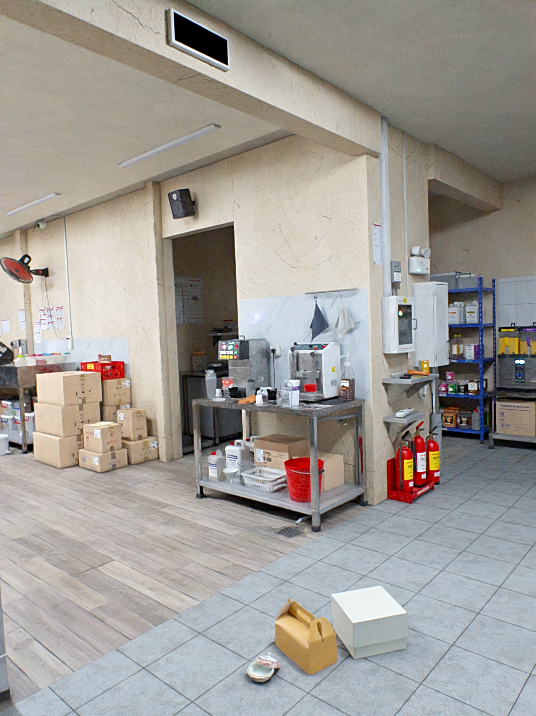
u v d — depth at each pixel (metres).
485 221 5.843
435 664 2.012
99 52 2.209
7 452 5.918
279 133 4.019
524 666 1.976
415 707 1.789
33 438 5.575
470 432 5.664
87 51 2.595
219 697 1.877
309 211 4.017
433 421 4.440
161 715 1.797
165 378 5.302
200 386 6.150
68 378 5.261
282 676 1.979
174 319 5.378
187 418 6.451
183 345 6.388
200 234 6.570
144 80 2.924
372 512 3.675
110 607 2.528
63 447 5.206
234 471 3.942
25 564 3.039
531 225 5.530
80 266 6.373
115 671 2.043
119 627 2.351
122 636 2.280
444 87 3.327
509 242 5.690
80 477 4.859
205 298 6.648
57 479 4.819
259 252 4.393
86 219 6.203
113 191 5.482
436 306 4.104
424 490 3.972
